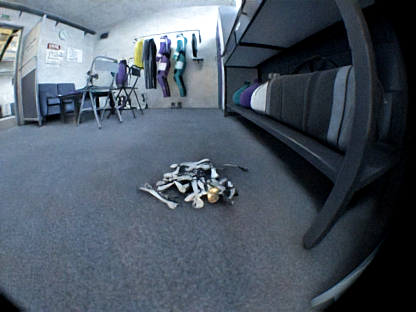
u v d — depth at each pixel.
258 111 0.833
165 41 2.608
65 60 2.689
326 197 0.219
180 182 0.453
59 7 1.744
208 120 1.631
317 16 0.248
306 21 0.327
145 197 0.395
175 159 0.666
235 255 0.177
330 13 0.175
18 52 1.358
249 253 0.172
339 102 0.169
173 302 0.091
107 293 0.091
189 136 1.032
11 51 3.677
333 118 0.191
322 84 0.232
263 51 0.923
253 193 0.367
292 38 0.550
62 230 0.209
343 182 0.091
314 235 0.109
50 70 2.304
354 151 0.080
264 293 0.067
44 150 0.701
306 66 0.645
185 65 2.848
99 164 0.600
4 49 2.715
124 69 1.991
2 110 4.459
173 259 0.189
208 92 3.129
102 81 3.748
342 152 0.166
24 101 1.615
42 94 1.632
